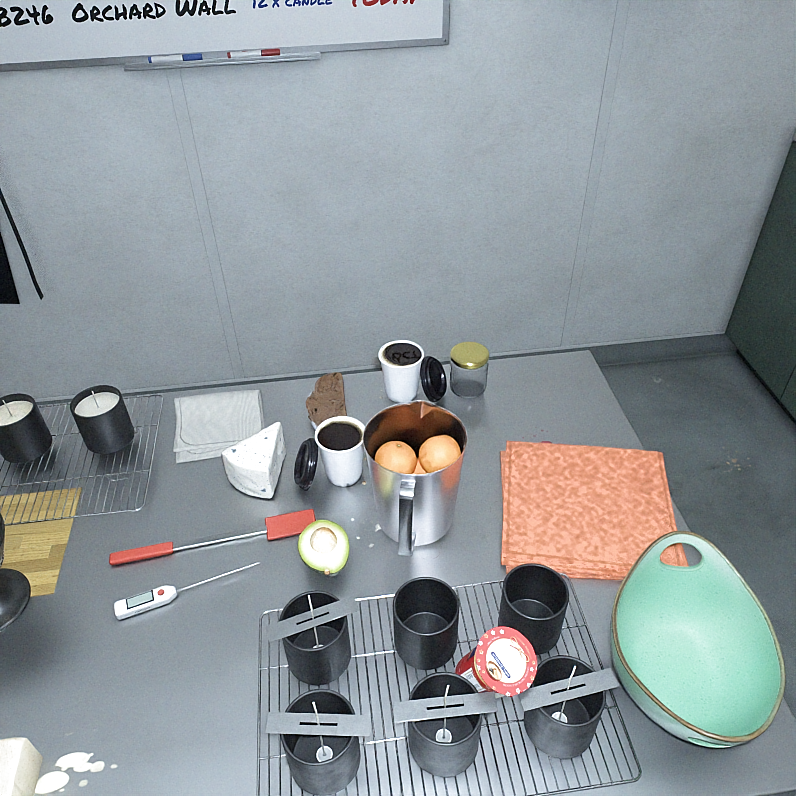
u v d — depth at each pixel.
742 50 2.039
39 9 1.726
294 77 1.924
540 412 1.245
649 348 2.741
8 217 2.030
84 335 2.365
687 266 2.513
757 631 0.842
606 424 1.219
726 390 2.639
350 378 1.326
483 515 1.075
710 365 2.751
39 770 0.808
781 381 2.419
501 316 2.547
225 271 2.280
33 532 1.066
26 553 1.037
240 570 1.008
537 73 2.004
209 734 0.836
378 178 2.144
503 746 0.800
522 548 1.009
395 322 2.502
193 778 0.799
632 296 2.568
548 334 2.631
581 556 0.997
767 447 2.414
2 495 1.124
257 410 1.248
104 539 1.054
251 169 2.074
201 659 0.907
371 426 0.990
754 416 2.530
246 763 0.810
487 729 0.834
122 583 0.996
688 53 2.024
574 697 0.756
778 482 2.294
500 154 2.146
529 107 2.064
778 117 2.189
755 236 2.468
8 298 2.233
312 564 0.971
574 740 0.756
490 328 2.576
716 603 0.889
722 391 2.635
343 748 0.794
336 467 1.085
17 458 1.142
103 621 0.951
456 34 1.908
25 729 0.844
